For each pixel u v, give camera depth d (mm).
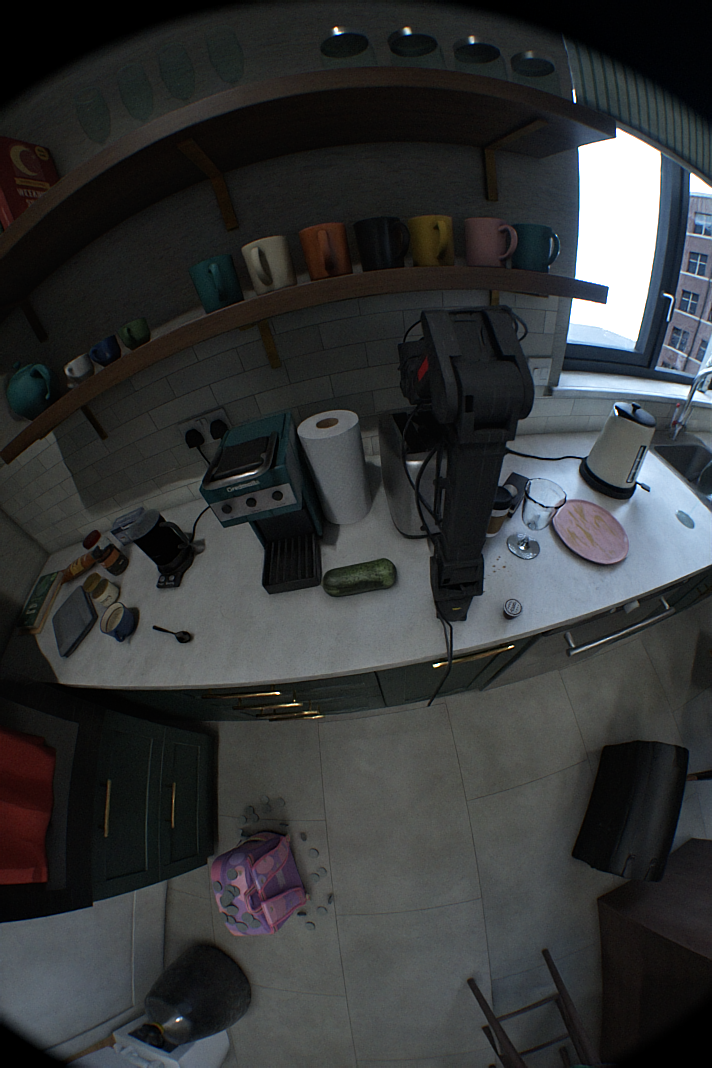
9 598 718
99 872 359
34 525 815
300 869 814
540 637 577
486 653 496
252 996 379
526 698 1089
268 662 497
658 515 502
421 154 219
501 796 867
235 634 544
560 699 1039
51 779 347
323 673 468
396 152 220
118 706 936
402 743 1101
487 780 924
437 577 420
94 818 446
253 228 339
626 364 671
